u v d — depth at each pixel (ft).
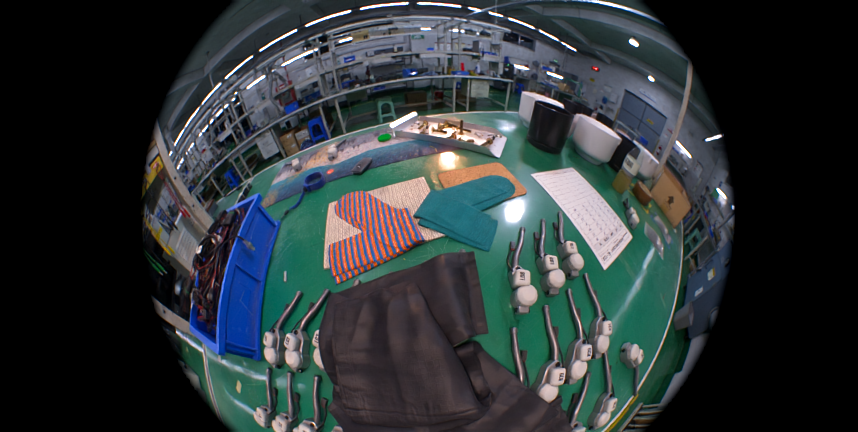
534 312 0.672
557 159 1.564
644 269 0.656
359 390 0.384
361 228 0.994
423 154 1.546
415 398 0.359
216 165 4.416
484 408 0.313
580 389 0.337
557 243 0.910
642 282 0.599
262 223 0.831
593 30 4.405
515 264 0.794
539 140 1.598
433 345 0.464
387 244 0.897
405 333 0.490
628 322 0.473
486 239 0.945
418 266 0.824
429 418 0.297
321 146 1.920
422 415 0.309
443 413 0.302
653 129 7.872
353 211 1.074
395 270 0.847
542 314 0.658
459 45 7.332
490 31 6.641
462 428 0.286
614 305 0.582
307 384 0.398
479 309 0.699
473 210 1.062
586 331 0.544
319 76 6.174
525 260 0.857
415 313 0.542
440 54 7.628
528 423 0.250
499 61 8.611
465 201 1.111
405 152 1.585
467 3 8.105
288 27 4.355
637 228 0.918
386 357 0.454
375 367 0.443
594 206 1.100
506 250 0.904
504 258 0.874
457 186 1.215
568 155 1.657
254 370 0.310
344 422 0.271
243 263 0.572
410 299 0.591
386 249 0.890
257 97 8.463
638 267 0.685
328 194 1.247
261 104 5.225
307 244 0.939
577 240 0.911
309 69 10.334
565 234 0.948
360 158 1.568
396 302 0.570
